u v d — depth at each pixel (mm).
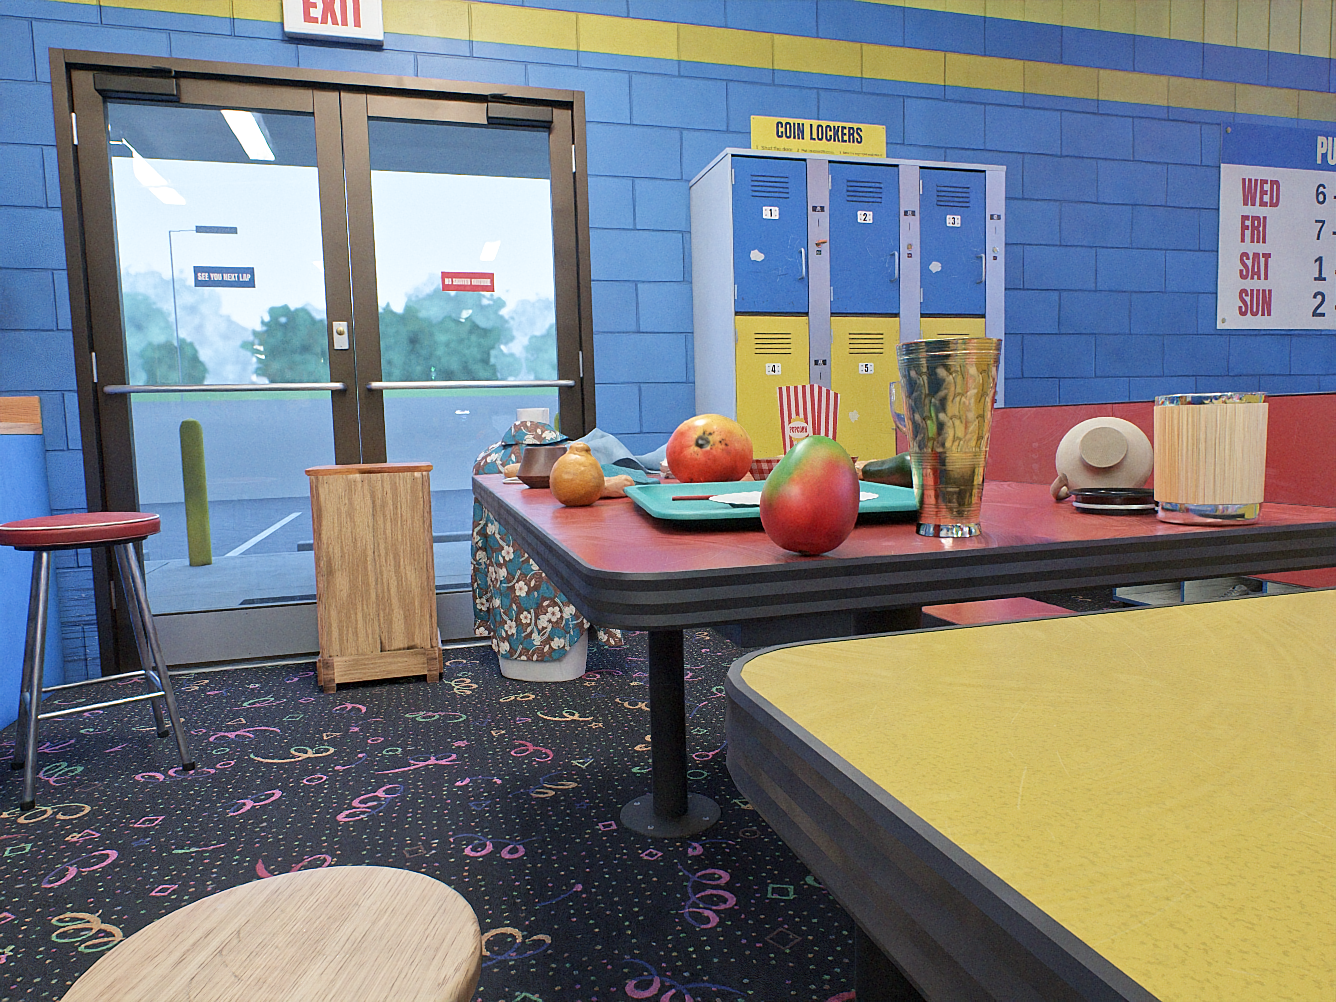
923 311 3348
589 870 1655
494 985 1318
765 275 3157
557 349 3464
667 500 1109
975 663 343
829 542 619
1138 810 212
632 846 1745
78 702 2822
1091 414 1627
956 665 341
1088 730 267
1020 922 167
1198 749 249
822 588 607
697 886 1586
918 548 656
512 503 1172
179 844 1808
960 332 3397
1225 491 726
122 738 2467
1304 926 162
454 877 1643
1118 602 3889
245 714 2651
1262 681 310
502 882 1619
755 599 594
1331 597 445
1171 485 752
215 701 2791
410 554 2886
